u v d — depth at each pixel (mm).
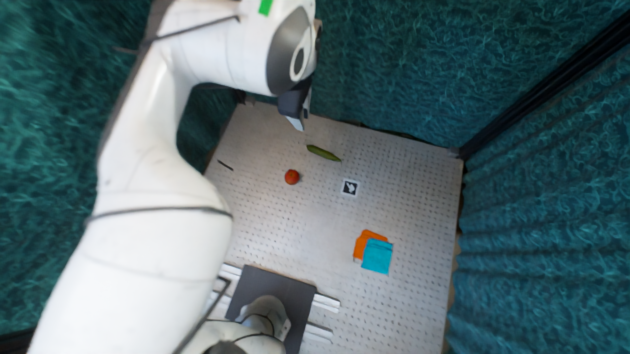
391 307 897
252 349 497
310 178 1064
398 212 1012
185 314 190
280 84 282
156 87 250
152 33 258
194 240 190
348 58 802
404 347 855
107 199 187
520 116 754
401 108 979
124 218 176
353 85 931
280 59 259
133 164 200
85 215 626
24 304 549
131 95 239
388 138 1126
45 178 520
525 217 671
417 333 869
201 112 973
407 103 943
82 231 638
